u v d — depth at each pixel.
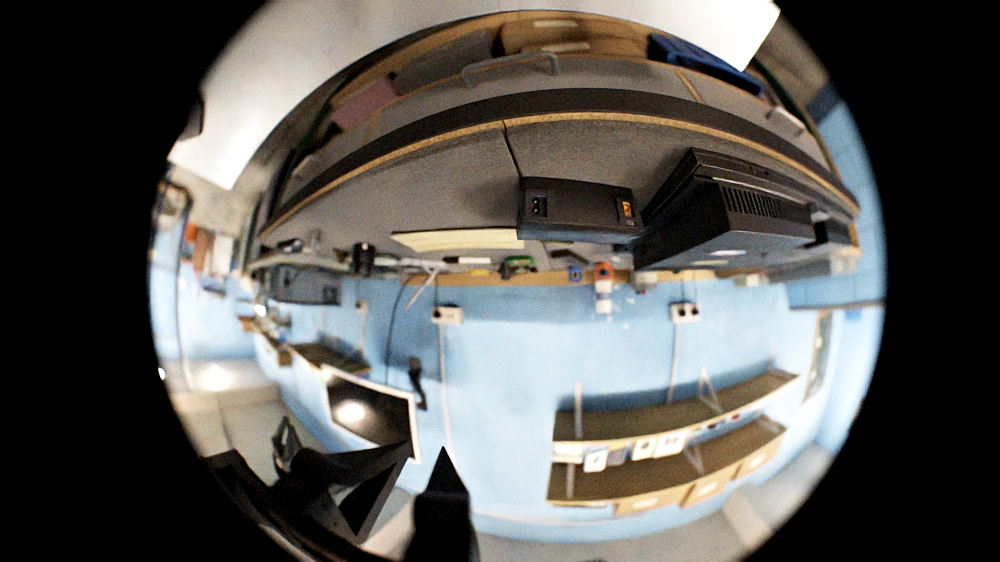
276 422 0.968
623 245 0.365
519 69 0.196
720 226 0.125
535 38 0.271
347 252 0.484
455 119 0.136
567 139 0.135
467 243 0.409
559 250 0.489
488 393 0.884
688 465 0.468
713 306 0.710
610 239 0.207
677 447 0.499
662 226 0.244
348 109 0.428
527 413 0.832
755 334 0.607
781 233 0.093
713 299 0.715
